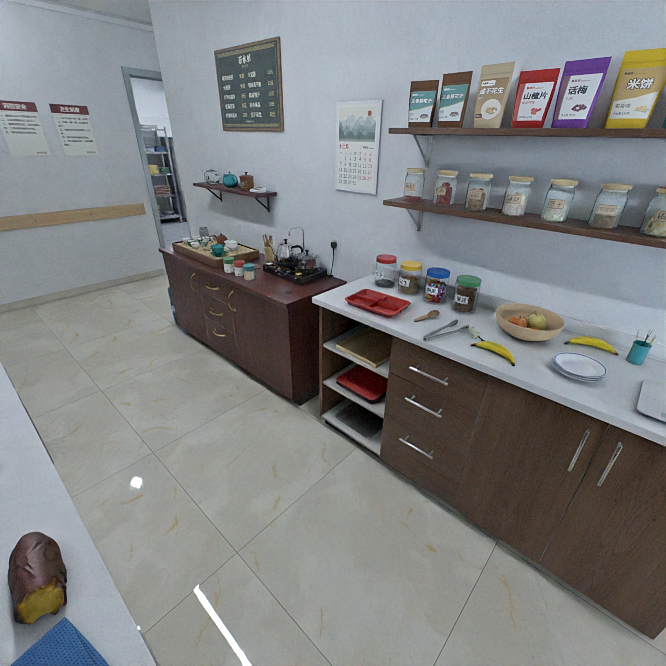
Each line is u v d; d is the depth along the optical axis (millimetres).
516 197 1324
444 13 1396
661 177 1151
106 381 2523
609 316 1376
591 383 1168
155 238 4247
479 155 1487
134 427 2135
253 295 2136
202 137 2742
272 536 1572
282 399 2394
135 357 2802
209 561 1474
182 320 3018
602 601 1281
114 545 1522
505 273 1581
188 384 2514
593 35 1144
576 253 1378
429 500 1747
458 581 1428
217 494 1750
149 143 6606
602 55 1146
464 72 1335
